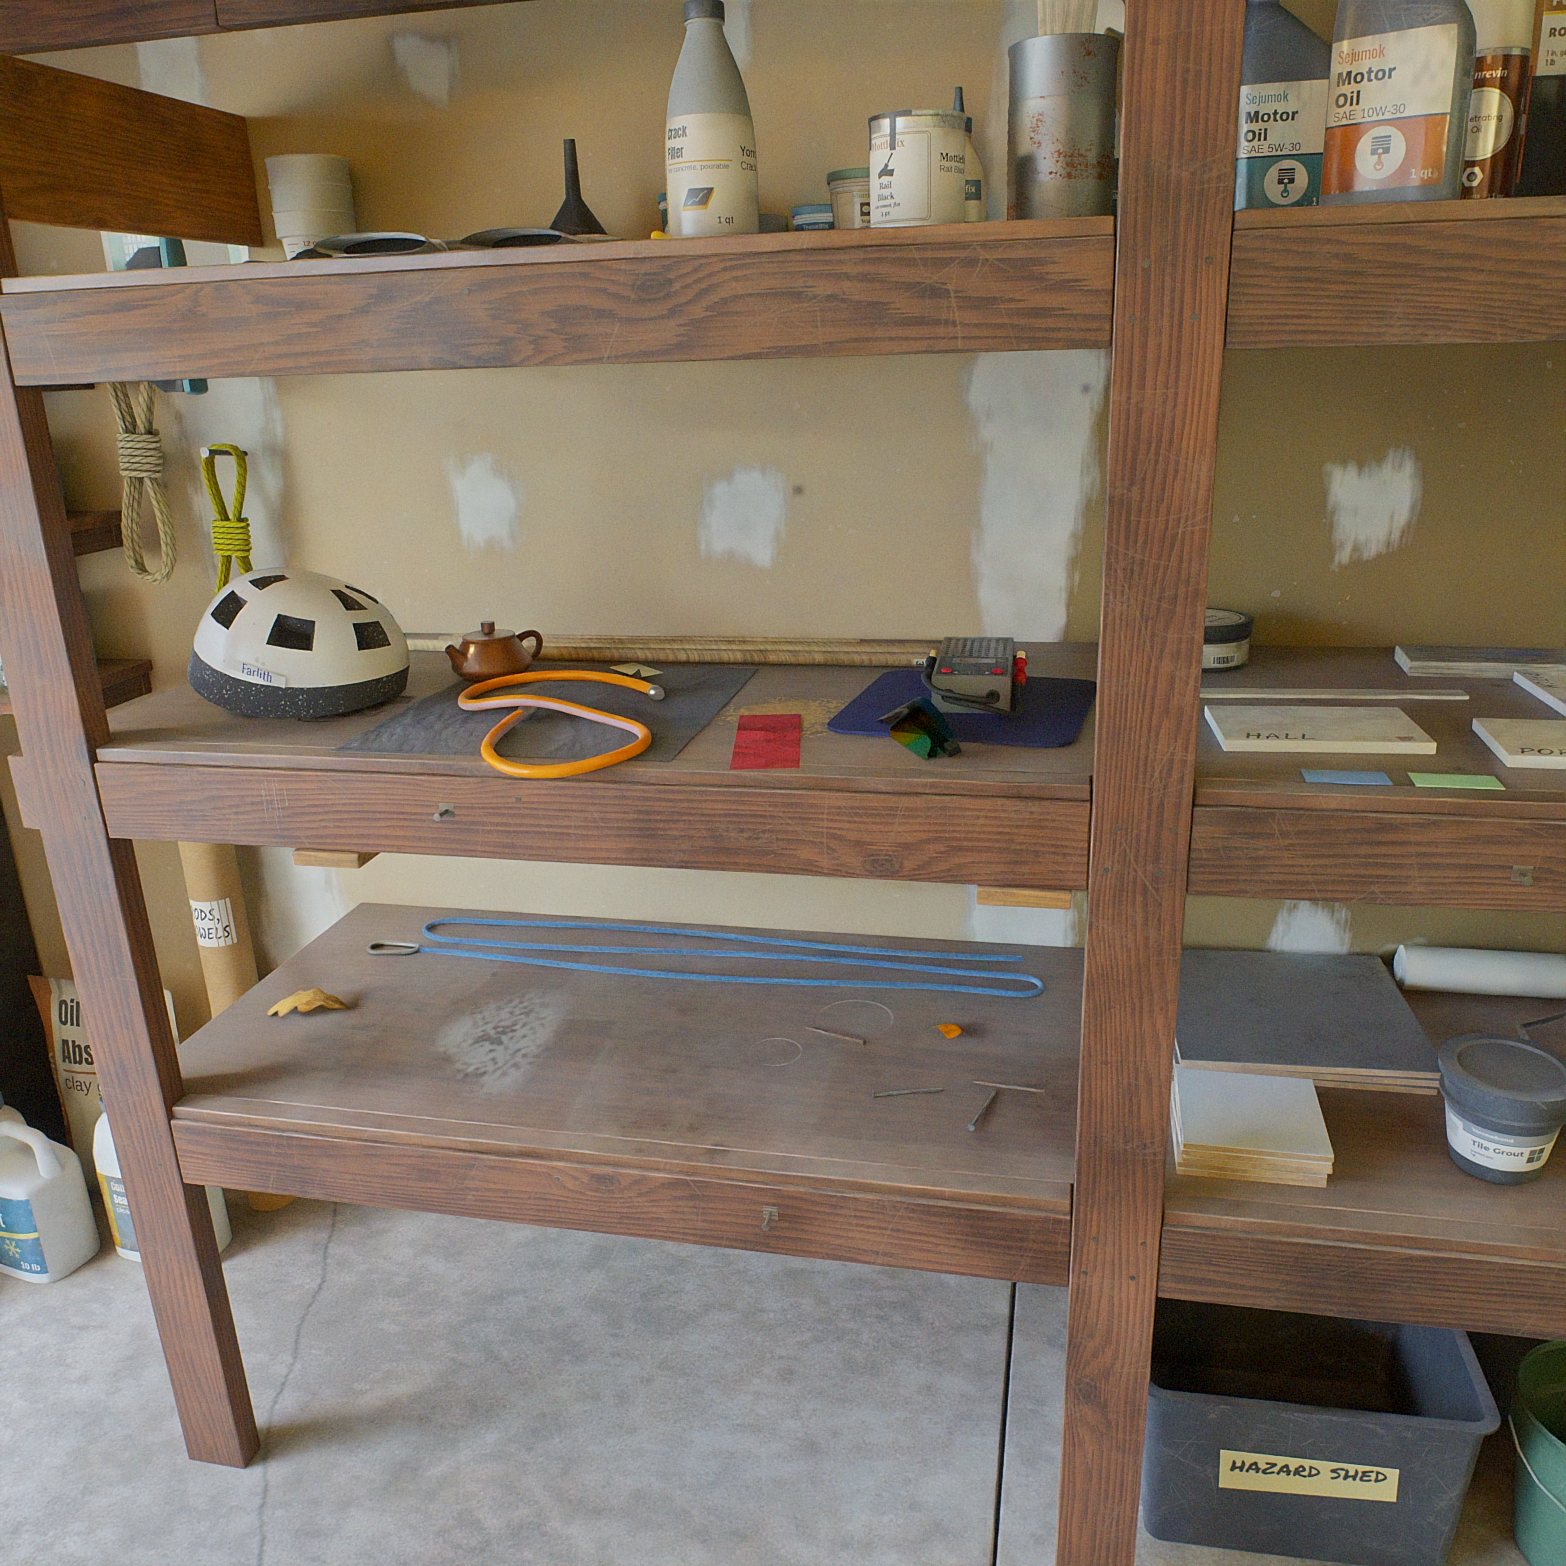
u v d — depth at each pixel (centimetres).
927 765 126.8
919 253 107.6
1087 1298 136.6
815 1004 176.4
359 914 210.0
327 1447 177.5
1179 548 110.5
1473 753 124.9
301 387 189.0
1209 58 98.6
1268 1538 155.7
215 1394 170.4
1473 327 100.7
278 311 121.0
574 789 130.5
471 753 135.3
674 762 130.4
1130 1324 136.5
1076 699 146.1
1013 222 105.9
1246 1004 167.0
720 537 182.8
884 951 189.9
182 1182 159.6
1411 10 100.4
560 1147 146.4
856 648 170.9
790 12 159.7
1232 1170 136.4
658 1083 158.6
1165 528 110.3
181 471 197.5
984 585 177.1
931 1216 137.7
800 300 110.8
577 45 166.1
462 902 211.5
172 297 122.8
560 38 166.3
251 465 194.6
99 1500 169.8
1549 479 158.3
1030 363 166.7
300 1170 154.7
